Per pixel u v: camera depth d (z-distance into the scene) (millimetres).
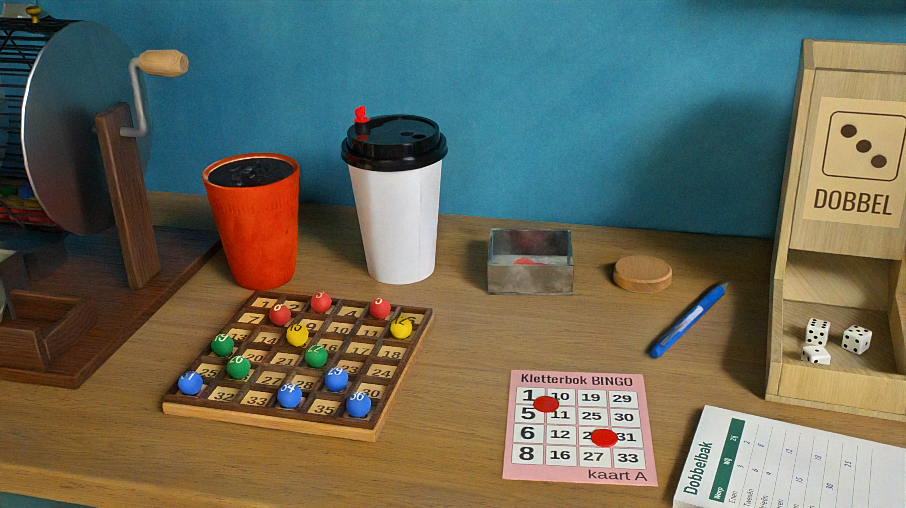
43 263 846
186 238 918
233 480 620
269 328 762
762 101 870
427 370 728
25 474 641
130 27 996
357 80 960
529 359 738
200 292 849
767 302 806
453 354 747
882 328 752
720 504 576
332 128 991
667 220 946
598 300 817
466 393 700
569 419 666
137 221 812
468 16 902
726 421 648
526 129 939
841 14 821
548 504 591
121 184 784
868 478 593
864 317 768
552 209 971
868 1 811
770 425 643
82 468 635
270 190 795
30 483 644
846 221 734
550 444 642
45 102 721
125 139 784
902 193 711
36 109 712
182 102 1021
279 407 673
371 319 768
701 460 613
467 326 784
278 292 845
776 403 678
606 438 643
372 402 669
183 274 856
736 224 930
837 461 608
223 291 850
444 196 995
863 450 617
